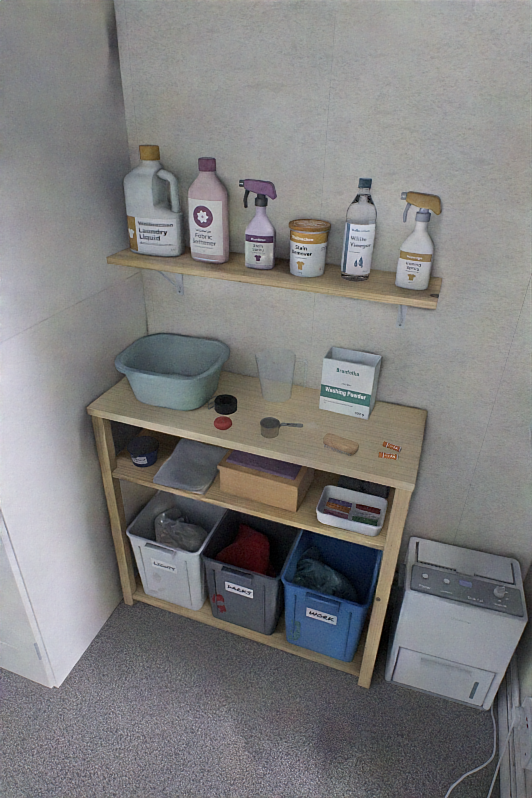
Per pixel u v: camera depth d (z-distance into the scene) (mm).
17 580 1419
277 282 1334
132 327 1712
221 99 1362
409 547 1631
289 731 1610
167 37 1335
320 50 1234
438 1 1117
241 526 1983
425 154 1263
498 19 1098
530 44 1100
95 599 1822
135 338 1742
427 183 1292
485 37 1119
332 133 1311
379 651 1848
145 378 1477
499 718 1643
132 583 1936
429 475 1699
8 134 1111
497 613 1430
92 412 1529
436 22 1135
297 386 1667
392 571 1439
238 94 1342
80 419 1542
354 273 1320
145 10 1322
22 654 1625
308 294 1540
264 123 1354
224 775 1502
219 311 1672
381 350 1546
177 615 1954
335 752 1562
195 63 1341
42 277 1285
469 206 1285
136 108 1449
